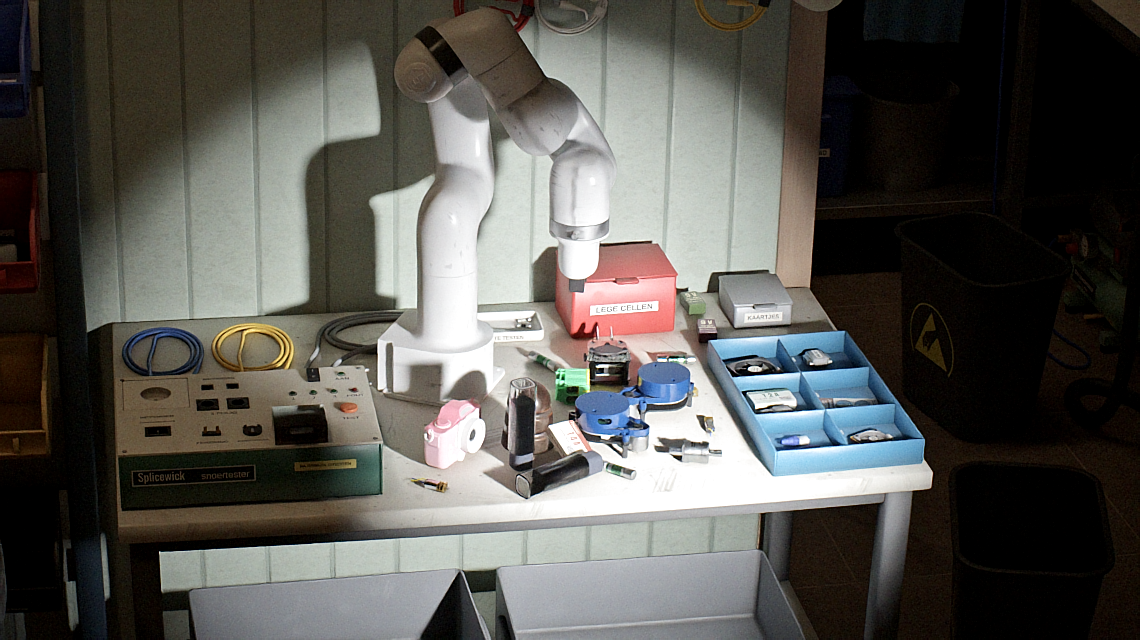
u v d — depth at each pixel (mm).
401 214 3345
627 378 3164
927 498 4602
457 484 2904
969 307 4697
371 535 2889
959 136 5960
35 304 3203
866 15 5259
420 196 3340
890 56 6069
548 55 3296
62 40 3061
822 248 5781
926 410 4929
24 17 2960
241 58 3228
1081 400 5005
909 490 2946
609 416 2959
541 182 3361
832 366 3217
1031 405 4834
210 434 2845
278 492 2845
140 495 2818
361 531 2885
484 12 2961
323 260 3351
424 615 3405
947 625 4159
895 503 2987
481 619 3297
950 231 5003
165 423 2874
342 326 3317
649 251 3368
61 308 3192
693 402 3121
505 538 3556
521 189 3360
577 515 2881
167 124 3244
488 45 2945
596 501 2878
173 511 2826
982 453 4779
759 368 3177
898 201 5540
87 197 3263
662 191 3396
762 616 3446
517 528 2918
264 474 2834
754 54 3344
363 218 3338
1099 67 6177
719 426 3057
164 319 3344
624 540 3591
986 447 4804
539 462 2960
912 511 4554
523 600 3420
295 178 3301
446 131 3138
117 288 3317
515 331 3313
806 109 3385
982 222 5007
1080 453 4776
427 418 3069
